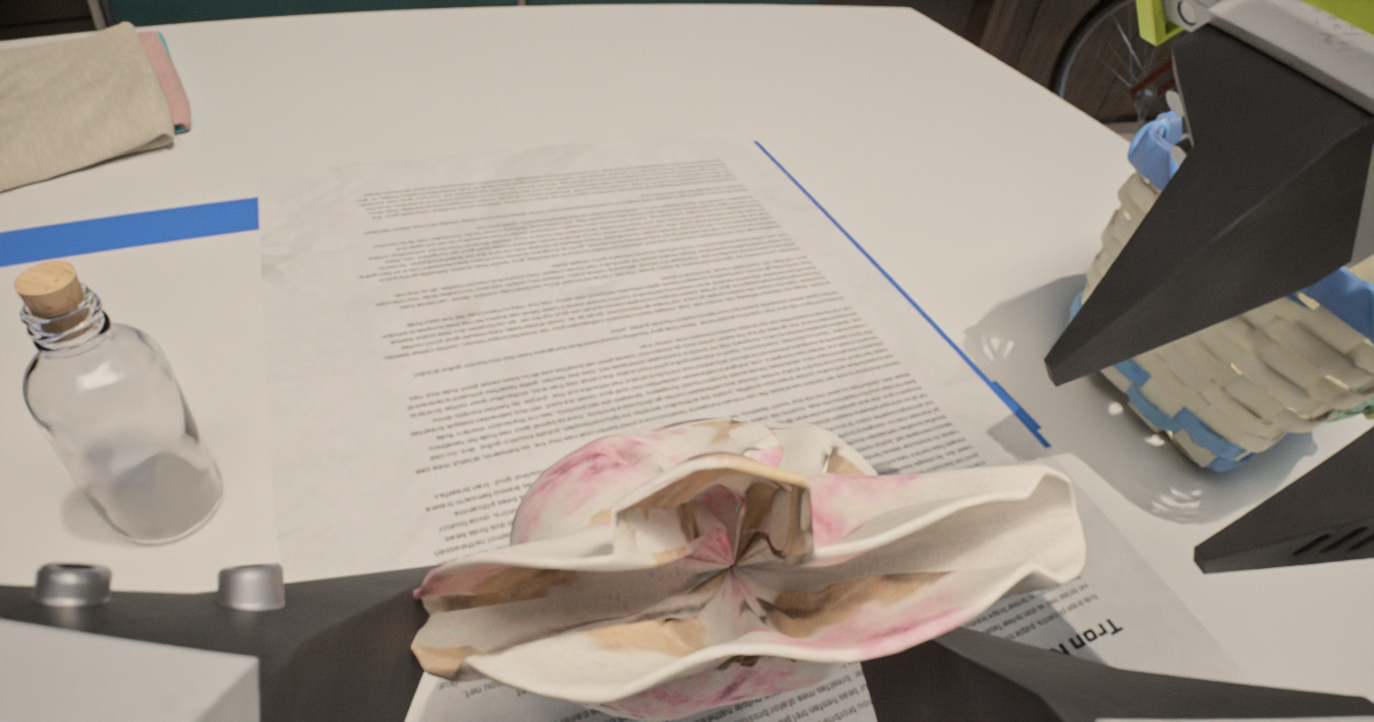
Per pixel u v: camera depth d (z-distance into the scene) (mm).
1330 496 86
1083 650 257
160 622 58
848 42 701
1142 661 257
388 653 82
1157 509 313
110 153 391
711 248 409
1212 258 111
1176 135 331
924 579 83
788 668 121
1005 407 347
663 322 358
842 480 94
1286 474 341
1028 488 77
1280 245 113
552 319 348
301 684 58
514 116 494
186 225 364
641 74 573
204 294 329
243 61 508
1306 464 349
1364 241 119
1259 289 120
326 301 336
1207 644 265
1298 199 106
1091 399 362
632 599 101
